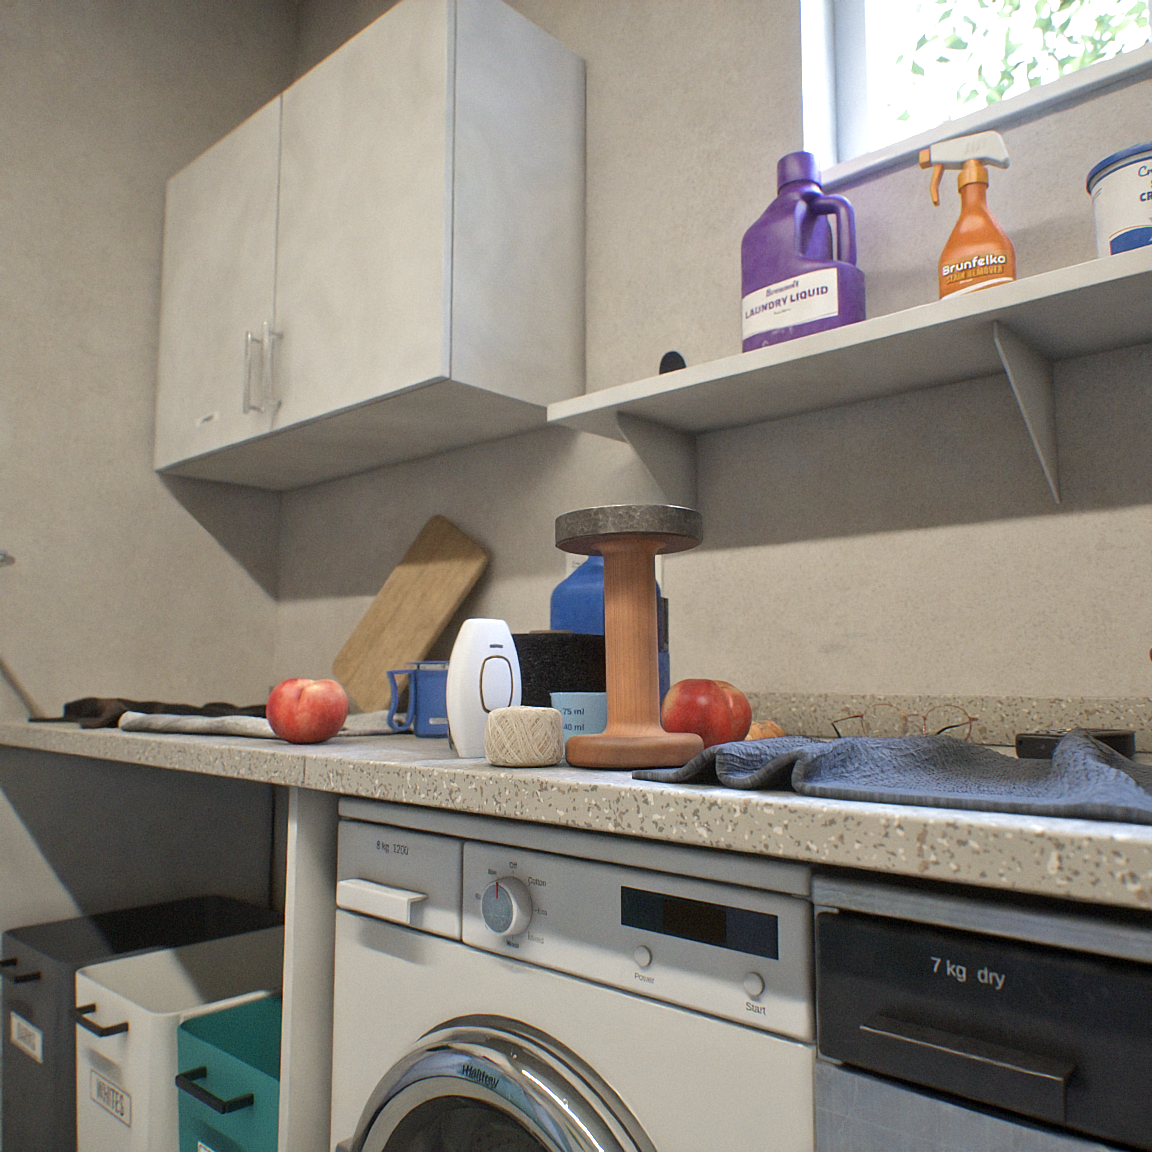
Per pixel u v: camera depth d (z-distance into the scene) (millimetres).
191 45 2235
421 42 1521
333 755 994
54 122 1998
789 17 1436
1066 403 1132
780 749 753
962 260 1081
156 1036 1327
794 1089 688
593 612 1226
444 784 855
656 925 775
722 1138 724
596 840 828
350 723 1462
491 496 1809
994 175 1210
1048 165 1166
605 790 729
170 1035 1329
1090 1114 539
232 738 1267
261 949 1766
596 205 1679
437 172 1467
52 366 1963
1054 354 1114
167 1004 1631
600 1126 769
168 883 2035
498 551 1784
